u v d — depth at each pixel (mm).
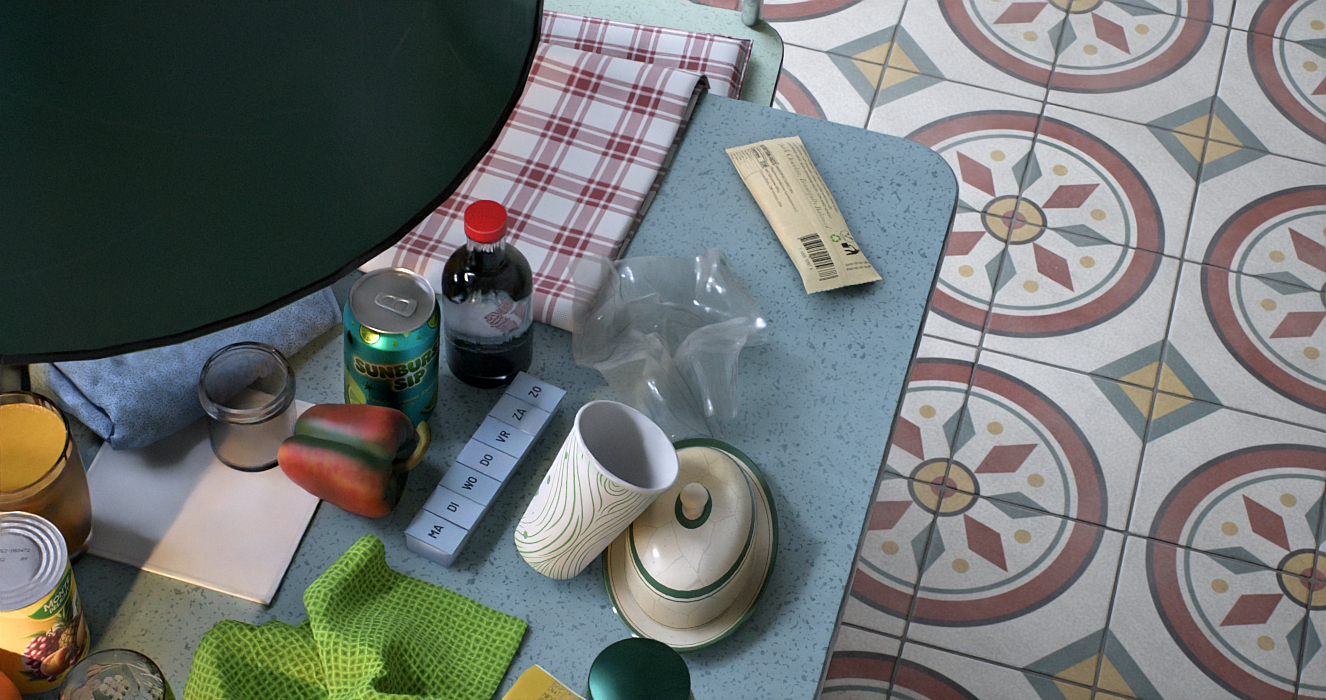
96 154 822
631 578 1711
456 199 1942
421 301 1743
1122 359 2855
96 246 828
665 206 1953
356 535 1755
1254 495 2746
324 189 855
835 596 1740
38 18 814
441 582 1734
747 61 2461
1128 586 2667
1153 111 3095
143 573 1730
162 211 830
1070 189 3011
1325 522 2728
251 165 838
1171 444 2784
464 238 1917
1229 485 2753
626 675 1569
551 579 1739
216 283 844
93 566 1732
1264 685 2598
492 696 1681
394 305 1737
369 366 1744
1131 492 2742
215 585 1722
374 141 865
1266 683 2600
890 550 2683
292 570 1736
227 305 848
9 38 813
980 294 2905
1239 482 2756
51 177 820
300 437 1734
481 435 1785
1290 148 3066
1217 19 3199
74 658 1669
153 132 826
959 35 3163
